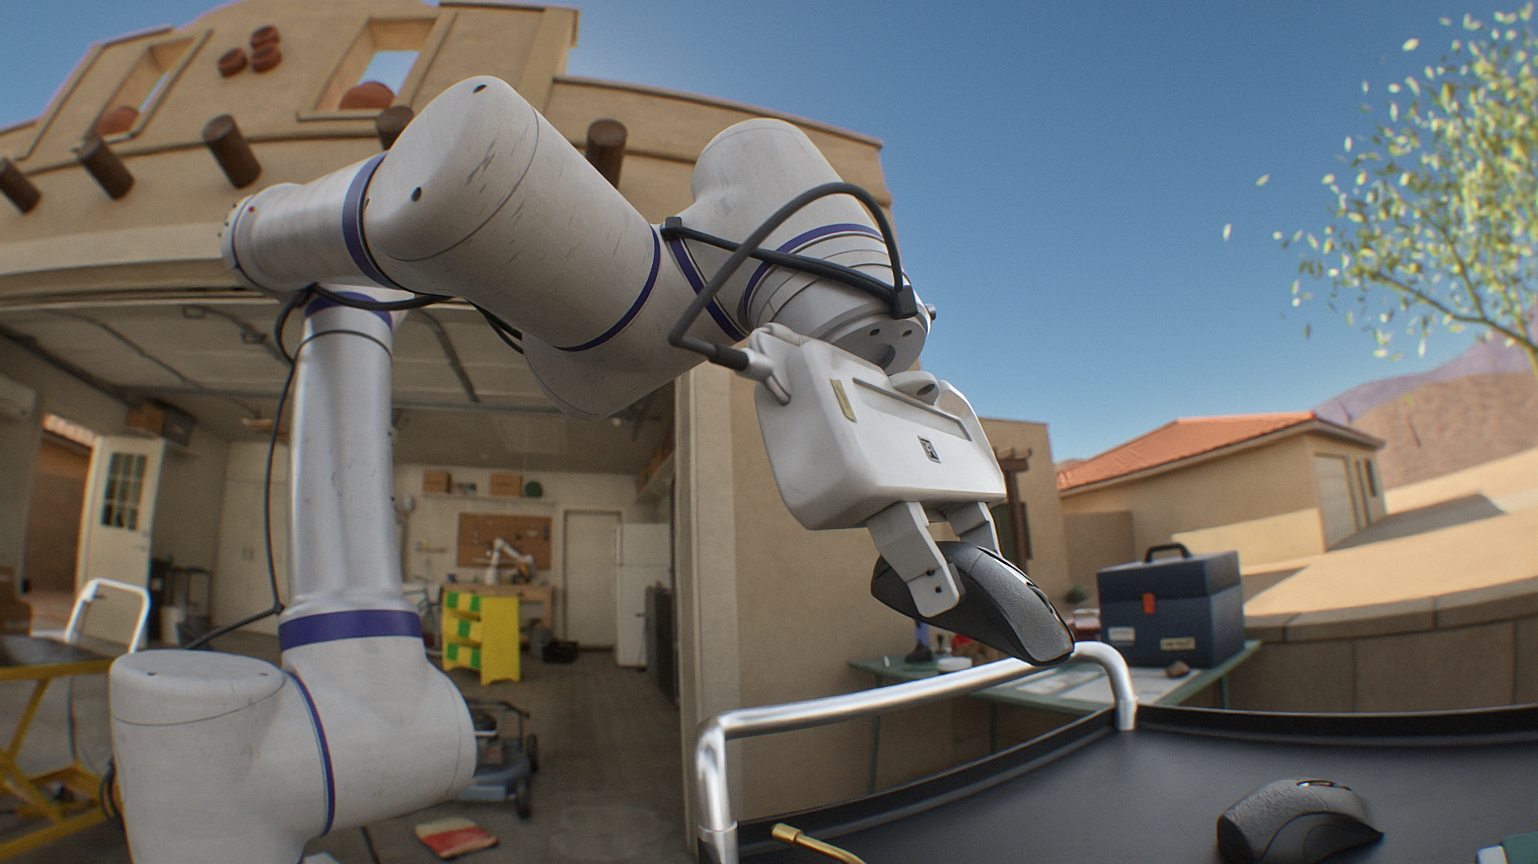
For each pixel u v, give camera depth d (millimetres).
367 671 379
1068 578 10091
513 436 5593
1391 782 123
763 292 285
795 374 201
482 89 184
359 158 1651
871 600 1819
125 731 177
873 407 220
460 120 179
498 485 6944
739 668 1611
